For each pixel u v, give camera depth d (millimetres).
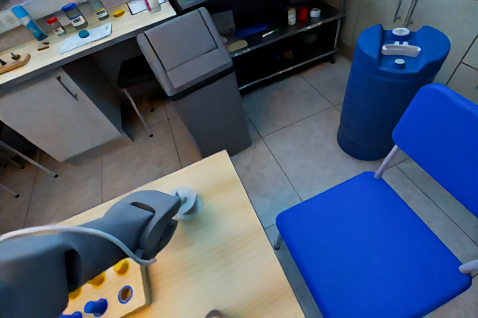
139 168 1620
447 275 581
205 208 517
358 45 932
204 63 1002
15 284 167
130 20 1258
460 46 1071
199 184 558
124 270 434
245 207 501
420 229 659
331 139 1470
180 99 1031
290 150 1477
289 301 383
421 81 861
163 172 1558
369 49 893
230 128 1328
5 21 1305
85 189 1596
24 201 1636
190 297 413
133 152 1729
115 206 328
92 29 1269
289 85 1866
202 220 500
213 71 1022
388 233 669
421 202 1136
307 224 730
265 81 1954
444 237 1024
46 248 187
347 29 1733
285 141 1528
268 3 1884
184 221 507
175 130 1788
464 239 1003
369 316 562
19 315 168
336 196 768
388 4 1329
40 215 1530
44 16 1366
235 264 434
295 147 1484
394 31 969
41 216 1523
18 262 168
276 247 1096
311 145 1471
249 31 1667
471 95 1116
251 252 442
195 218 506
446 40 844
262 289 401
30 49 1312
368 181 778
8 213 1595
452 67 1146
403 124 584
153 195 385
